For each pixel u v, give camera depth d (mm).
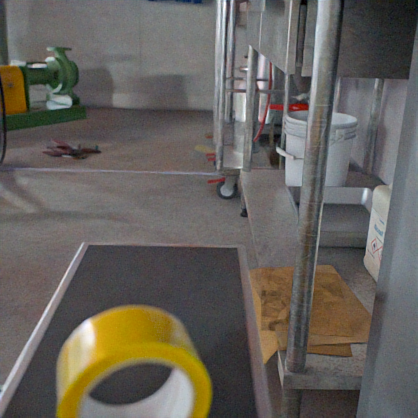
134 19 4286
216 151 2597
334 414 1132
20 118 3655
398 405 722
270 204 1783
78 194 2407
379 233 1252
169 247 726
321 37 748
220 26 2522
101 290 609
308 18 877
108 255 696
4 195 2360
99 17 4274
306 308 901
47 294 1562
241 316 567
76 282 625
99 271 653
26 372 469
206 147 3314
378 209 1258
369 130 2097
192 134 3662
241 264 689
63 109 3912
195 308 579
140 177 2683
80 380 336
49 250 1844
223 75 2180
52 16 4262
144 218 2157
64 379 349
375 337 823
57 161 2908
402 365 711
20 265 1730
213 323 553
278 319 1103
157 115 4280
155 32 4326
